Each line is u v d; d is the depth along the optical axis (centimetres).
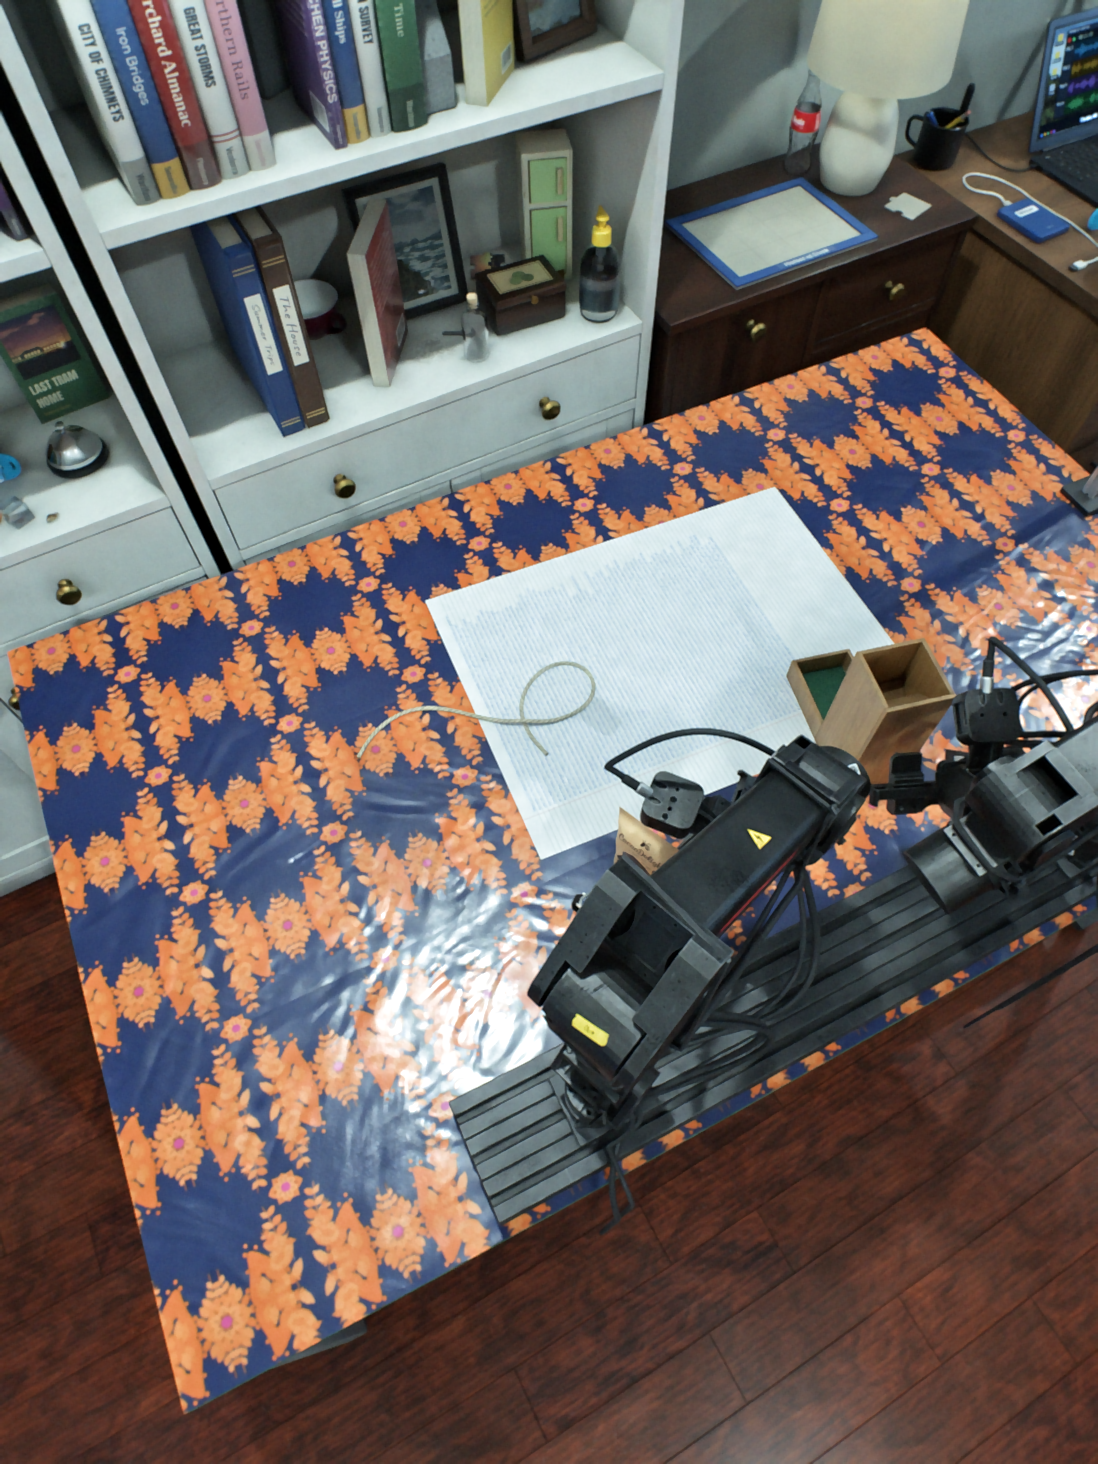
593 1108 82.2
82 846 107.6
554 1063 82.9
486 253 155.1
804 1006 93.6
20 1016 168.7
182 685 119.3
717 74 154.8
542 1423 136.9
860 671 98.1
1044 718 115.9
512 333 144.4
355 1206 88.0
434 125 108.1
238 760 113.5
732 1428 136.5
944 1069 163.0
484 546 131.3
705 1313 144.2
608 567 129.1
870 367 151.2
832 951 96.5
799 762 68.5
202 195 100.7
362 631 123.6
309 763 113.2
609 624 123.9
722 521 133.5
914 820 108.7
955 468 139.0
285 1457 134.9
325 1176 89.4
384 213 126.1
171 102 93.4
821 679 118.4
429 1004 97.9
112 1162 155.9
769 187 164.5
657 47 113.9
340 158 104.4
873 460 139.9
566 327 145.1
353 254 120.0
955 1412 137.2
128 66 89.1
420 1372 140.4
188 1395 80.2
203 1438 136.1
